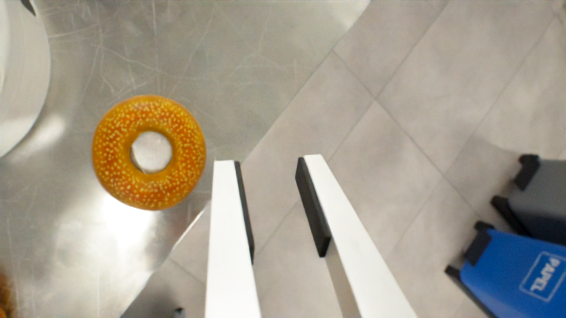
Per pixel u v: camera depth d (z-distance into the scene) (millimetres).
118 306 380
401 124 1516
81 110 357
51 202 355
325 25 426
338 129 1432
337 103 1423
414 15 1498
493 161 1677
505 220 1725
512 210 1617
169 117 351
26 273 353
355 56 1431
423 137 1553
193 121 363
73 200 361
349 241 106
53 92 349
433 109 1558
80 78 355
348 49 1420
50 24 344
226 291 92
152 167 381
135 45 367
